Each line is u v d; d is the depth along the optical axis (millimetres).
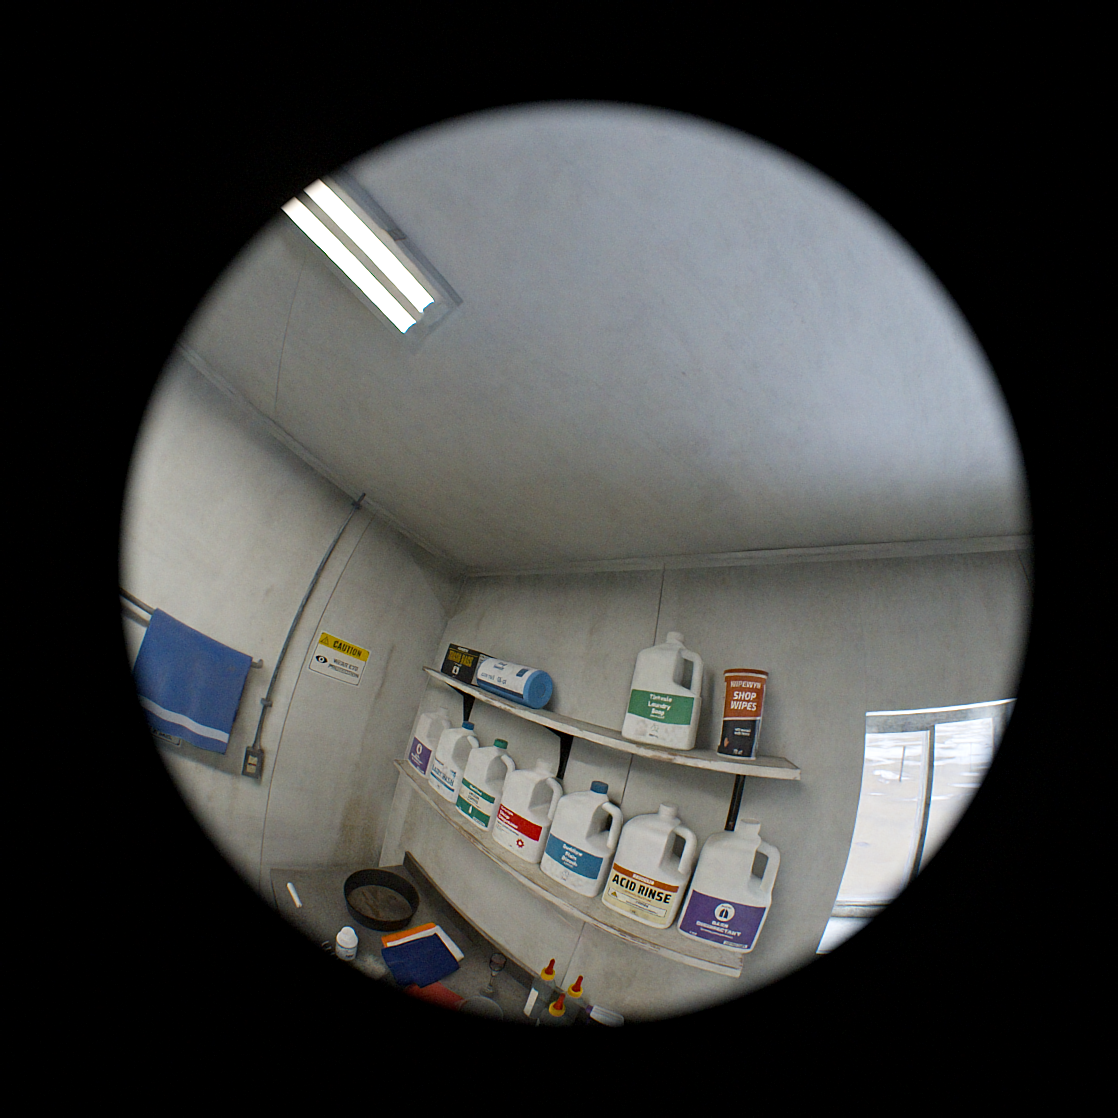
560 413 535
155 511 323
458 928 489
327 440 744
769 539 693
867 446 358
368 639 1045
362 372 489
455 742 781
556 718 674
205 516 494
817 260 169
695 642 742
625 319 341
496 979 313
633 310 325
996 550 288
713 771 544
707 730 606
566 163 149
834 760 403
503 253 270
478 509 947
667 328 336
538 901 510
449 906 554
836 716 450
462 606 1415
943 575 394
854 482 436
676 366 388
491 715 971
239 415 556
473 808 621
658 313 319
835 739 426
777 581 691
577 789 680
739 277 236
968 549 356
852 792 341
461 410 572
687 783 558
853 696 446
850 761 380
